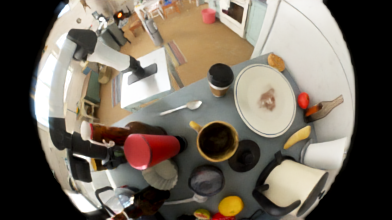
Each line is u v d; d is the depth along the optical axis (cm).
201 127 21.4
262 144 25.0
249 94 30.3
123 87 49.8
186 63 152.6
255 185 20.3
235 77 33.6
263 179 19.2
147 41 195.1
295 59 25.5
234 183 22.2
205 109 31.4
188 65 150.7
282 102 27.4
